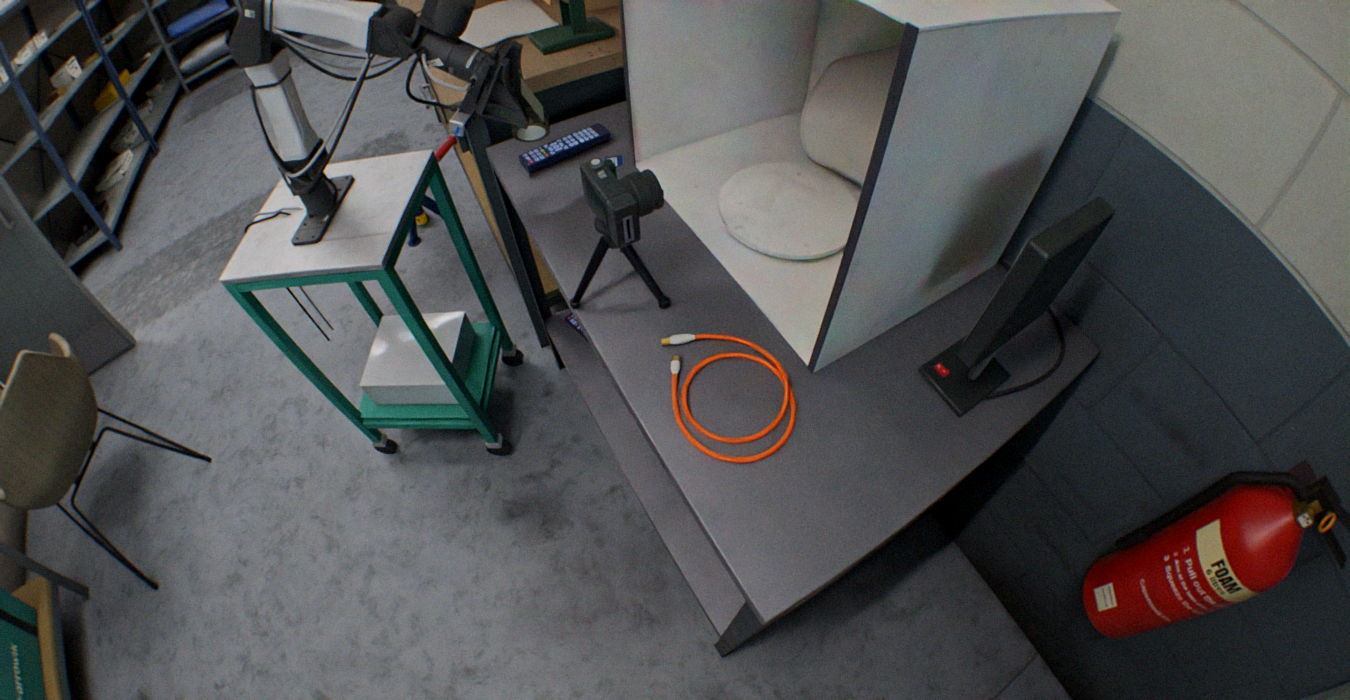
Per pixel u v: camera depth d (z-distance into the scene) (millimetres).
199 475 1393
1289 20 279
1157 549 595
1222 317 517
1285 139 353
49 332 1338
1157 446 678
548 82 1039
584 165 660
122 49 2806
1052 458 910
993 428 652
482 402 1358
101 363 1618
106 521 1240
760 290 787
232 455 1446
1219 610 596
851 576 1281
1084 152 631
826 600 1247
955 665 1126
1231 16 350
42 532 1144
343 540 1312
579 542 1342
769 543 575
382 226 887
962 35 358
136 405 1539
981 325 533
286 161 785
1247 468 523
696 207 897
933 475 617
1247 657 531
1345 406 352
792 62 979
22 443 692
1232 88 393
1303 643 412
